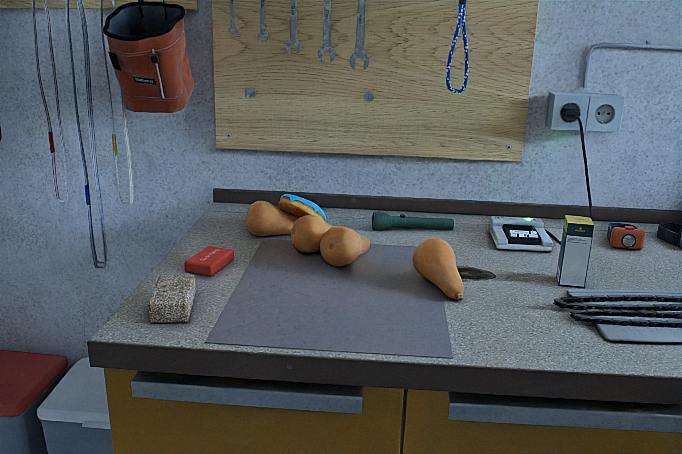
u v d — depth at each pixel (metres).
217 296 0.973
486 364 0.807
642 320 0.901
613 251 1.198
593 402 0.820
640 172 1.344
